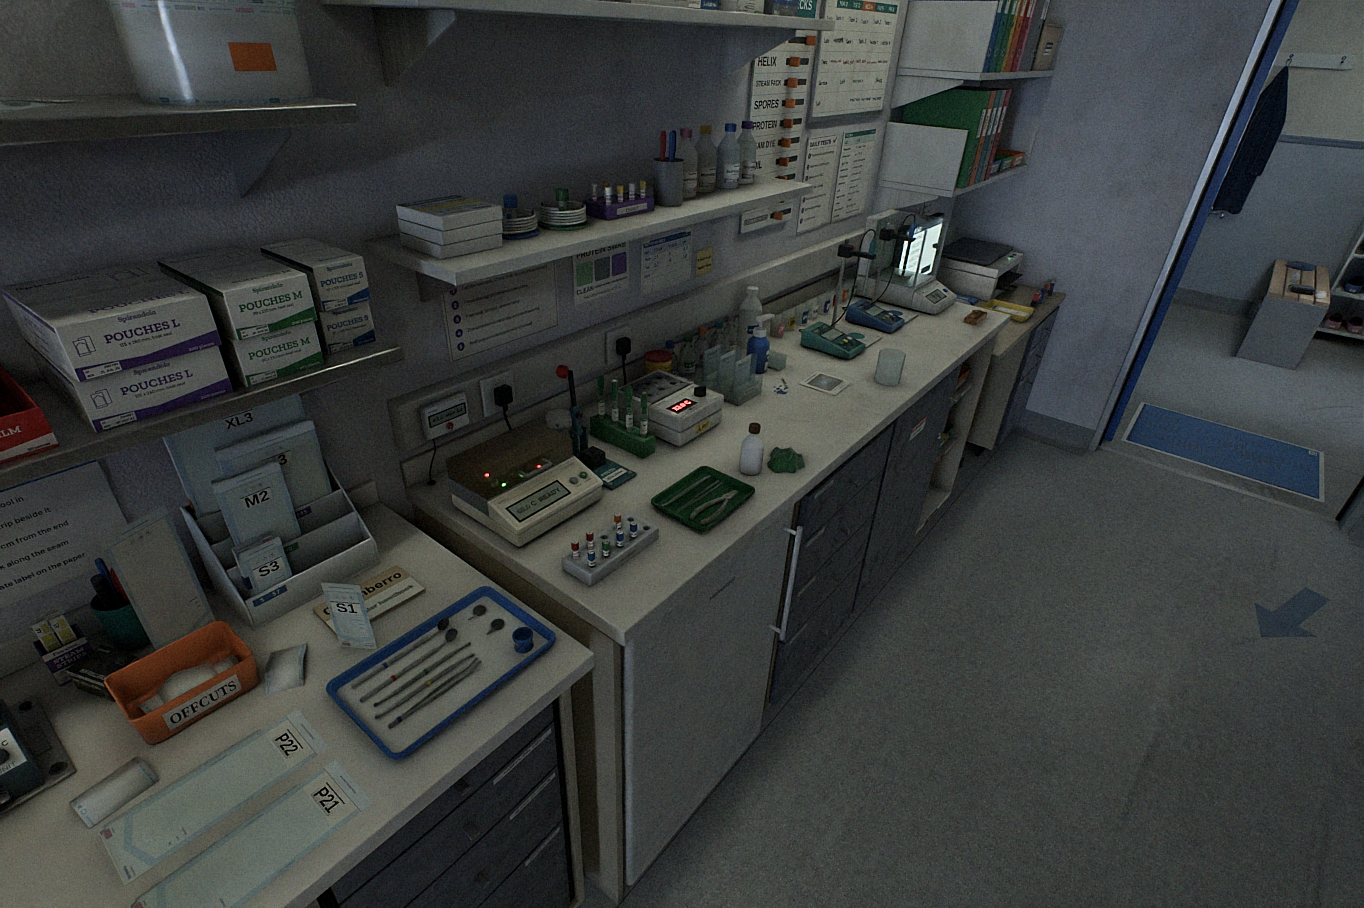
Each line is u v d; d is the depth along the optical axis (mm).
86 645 982
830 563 1865
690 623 1324
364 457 1334
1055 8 2885
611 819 1422
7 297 824
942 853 1720
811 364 2039
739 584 1444
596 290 1664
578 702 1306
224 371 884
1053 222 3194
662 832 1616
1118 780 1911
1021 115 3064
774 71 1889
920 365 2063
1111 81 2863
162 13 738
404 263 1125
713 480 1484
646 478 1486
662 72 1583
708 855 1695
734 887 1633
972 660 2264
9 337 872
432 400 1356
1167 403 3985
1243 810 1849
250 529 1064
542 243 1201
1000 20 2278
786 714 2056
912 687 2160
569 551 1269
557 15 1096
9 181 823
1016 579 2617
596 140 1502
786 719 2041
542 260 1170
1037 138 3105
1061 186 3119
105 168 886
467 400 1424
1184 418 3819
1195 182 2820
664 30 1542
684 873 1656
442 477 1460
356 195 1145
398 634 1082
